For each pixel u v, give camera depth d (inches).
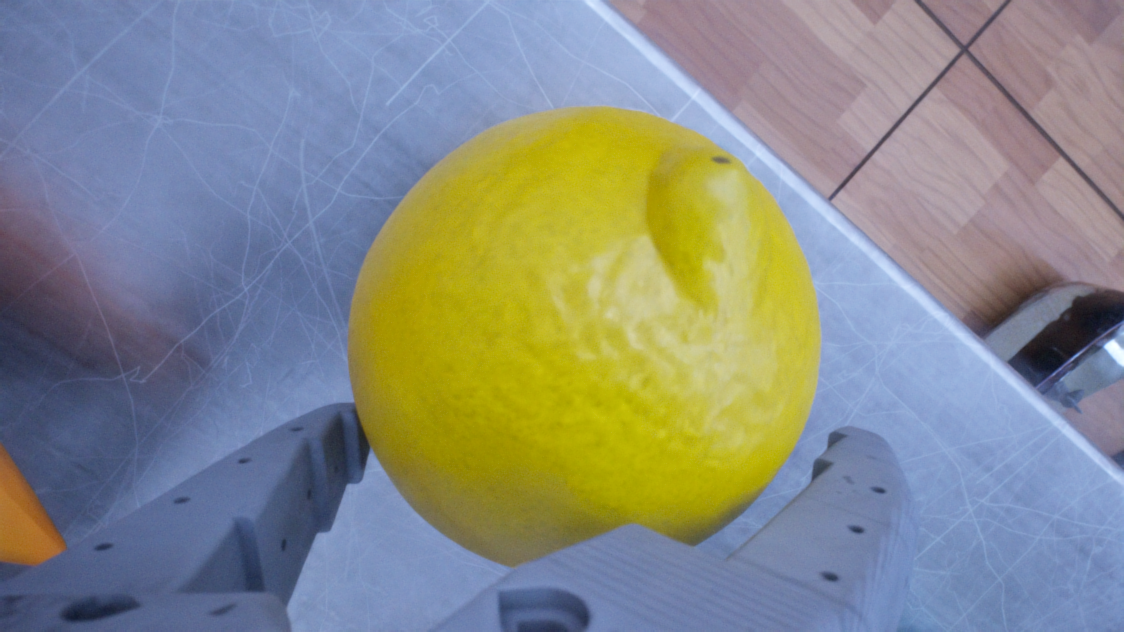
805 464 6.19
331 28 4.93
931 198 42.75
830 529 3.32
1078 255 44.50
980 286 44.59
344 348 5.58
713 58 39.54
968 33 40.19
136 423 5.63
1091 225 44.00
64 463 5.68
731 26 39.13
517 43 5.05
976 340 6.01
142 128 5.02
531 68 5.10
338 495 4.43
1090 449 6.38
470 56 5.05
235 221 5.25
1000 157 42.35
